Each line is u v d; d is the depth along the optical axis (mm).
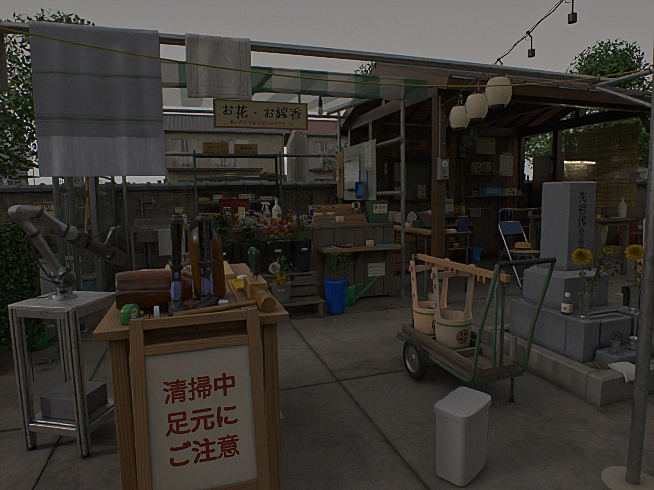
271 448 1542
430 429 2084
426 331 2787
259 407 1378
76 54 1129
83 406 1870
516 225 5419
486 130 7273
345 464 1823
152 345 1297
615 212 8249
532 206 7823
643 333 1560
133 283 1442
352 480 1717
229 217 4090
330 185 6589
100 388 2059
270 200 5984
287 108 4239
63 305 1842
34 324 3051
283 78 3612
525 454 1859
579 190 2779
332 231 4543
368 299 4729
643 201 7706
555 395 2398
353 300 4491
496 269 1955
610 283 5287
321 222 4502
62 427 1885
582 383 2348
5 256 2791
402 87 3973
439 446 1703
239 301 1651
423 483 1696
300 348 3242
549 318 2755
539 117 7178
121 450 1378
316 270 4529
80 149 1155
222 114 4050
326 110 6322
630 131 5653
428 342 2657
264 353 1500
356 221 4626
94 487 1684
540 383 2556
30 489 1668
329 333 3585
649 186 1514
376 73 5296
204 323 1348
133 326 1284
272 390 1522
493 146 7381
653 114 1485
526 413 2210
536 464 1786
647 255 1533
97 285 3795
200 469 1313
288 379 2693
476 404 1694
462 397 1757
